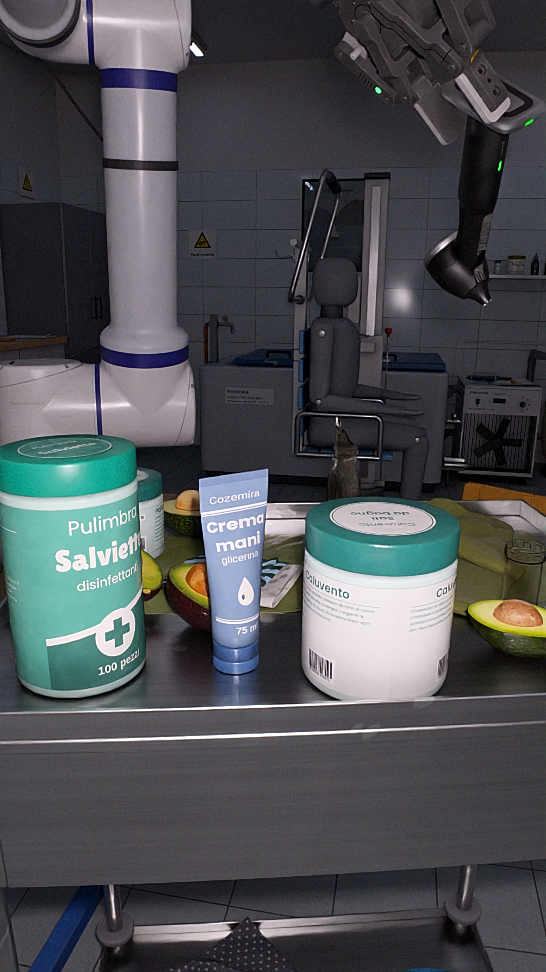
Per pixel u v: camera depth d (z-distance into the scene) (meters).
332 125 4.458
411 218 4.527
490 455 4.295
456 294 0.593
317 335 2.633
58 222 4.113
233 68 4.471
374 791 0.467
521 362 4.648
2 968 0.491
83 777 0.446
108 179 1.036
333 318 2.786
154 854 0.468
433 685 0.478
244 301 4.893
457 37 0.386
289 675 0.512
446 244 0.575
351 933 1.062
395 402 3.883
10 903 1.257
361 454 2.793
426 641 0.460
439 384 3.811
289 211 4.663
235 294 4.891
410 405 3.872
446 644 0.481
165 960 1.012
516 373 4.674
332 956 1.022
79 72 4.648
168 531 0.822
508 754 0.467
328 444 2.868
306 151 4.534
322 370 2.667
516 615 0.527
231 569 0.491
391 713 0.445
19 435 1.144
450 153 4.370
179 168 4.719
